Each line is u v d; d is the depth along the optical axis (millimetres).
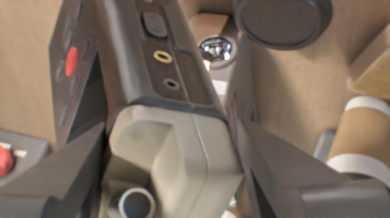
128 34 230
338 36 612
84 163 186
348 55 628
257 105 728
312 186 154
